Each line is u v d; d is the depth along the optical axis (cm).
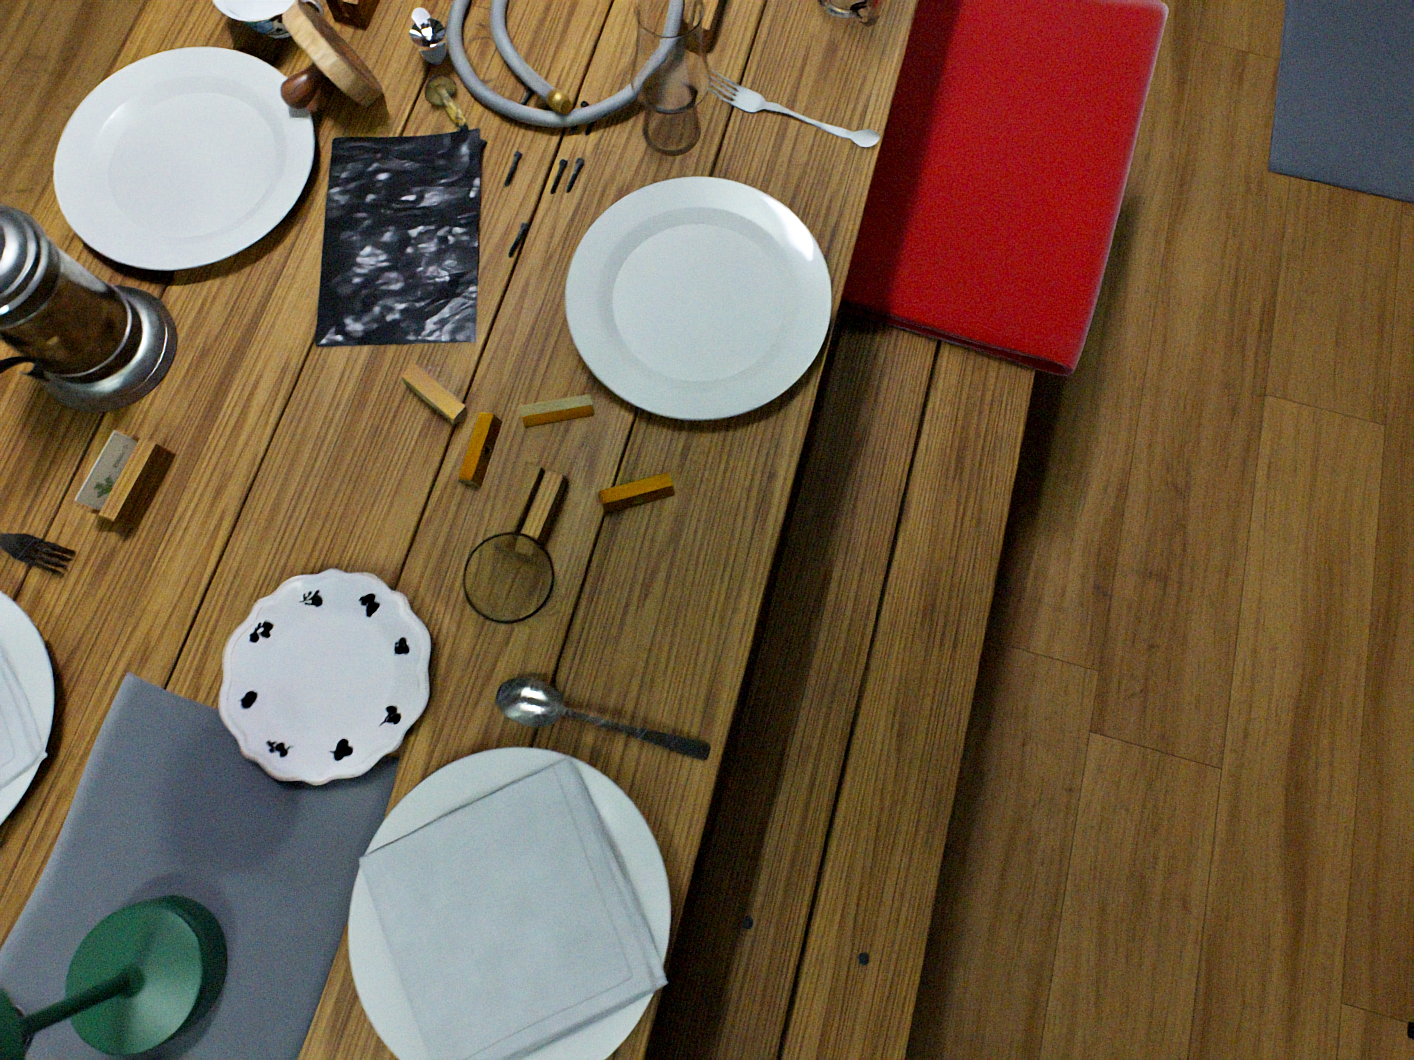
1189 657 158.3
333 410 88.6
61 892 76.7
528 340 90.8
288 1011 74.4
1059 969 144.9
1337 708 156.2
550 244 93.7
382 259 92.8
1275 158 184.5
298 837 78.0
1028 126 129.6
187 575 84.1
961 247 124.2
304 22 87.3
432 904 74.5
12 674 80.0
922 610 114.0
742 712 110.5
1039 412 170.3
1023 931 146.3
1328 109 188.0
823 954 103.3
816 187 95.8
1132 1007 143.5
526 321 91.3
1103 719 155.4
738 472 87.3
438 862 75.4
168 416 88.3
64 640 82.4
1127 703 156.1
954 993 143.8
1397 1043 142.5
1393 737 155.0
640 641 82.9
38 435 87.7
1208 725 155.2
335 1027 74.2
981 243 124.5
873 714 110.5
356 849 77.8
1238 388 172.0
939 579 115.0
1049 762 153.4
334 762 78.0
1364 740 154.8
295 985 74.9
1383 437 169.6
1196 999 143.9
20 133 184.6
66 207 92.0
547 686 80.8
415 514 85.9
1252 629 159.7
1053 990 144.1
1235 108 188.8
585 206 94.9
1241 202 182.8
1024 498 165.8
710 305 91.2
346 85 90.3
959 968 144.8
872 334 124.1
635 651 82.6
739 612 83.7
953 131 129.0
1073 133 128.9
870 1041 101.0
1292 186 183.9
